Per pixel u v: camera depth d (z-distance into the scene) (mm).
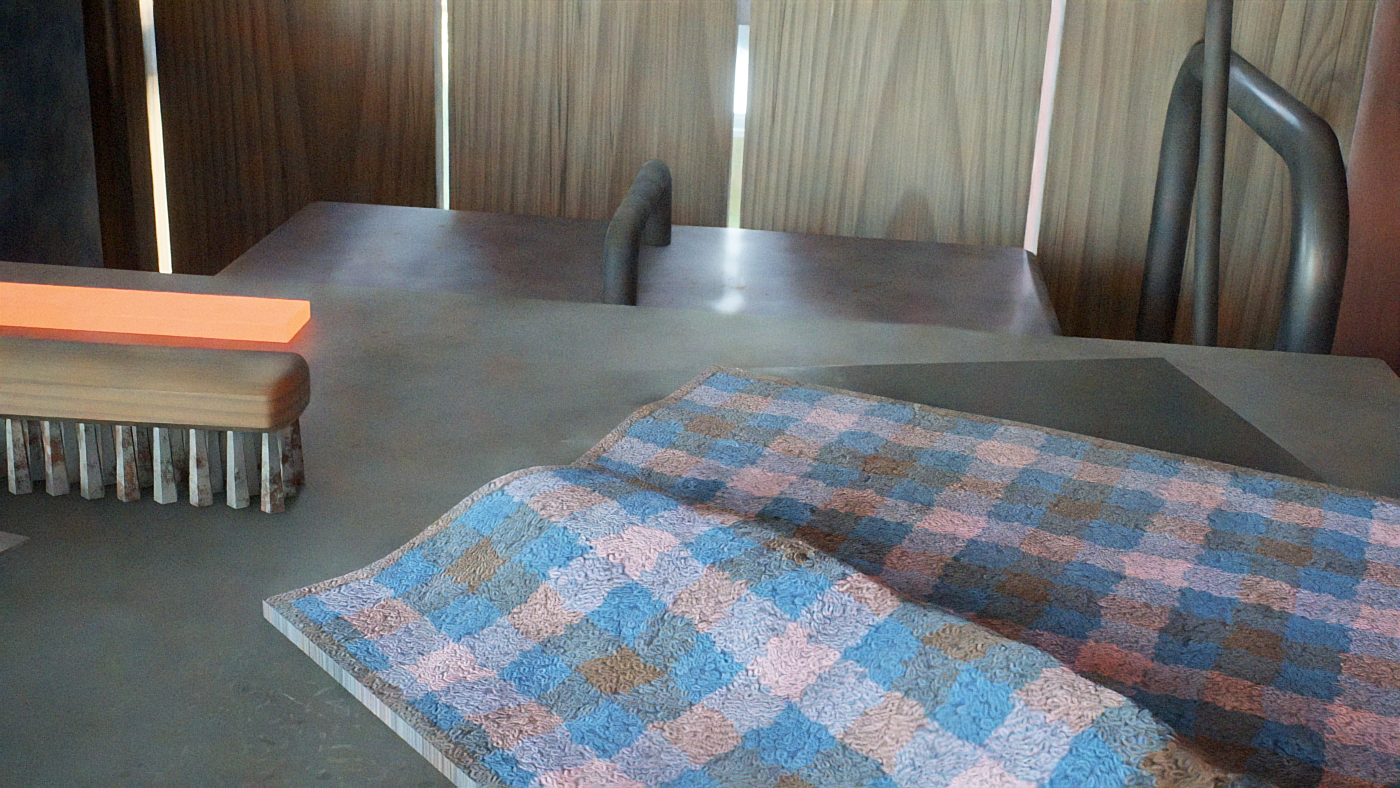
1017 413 485
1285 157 674
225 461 418
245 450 407
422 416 464
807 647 319
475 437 452
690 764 300
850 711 307
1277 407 501
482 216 939
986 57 1020
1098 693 291
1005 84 1025
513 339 529
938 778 290
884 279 857
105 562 374
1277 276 1050
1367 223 990
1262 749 313
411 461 435
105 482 413
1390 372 536
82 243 1038
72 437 410
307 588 357
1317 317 646
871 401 477
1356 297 1000
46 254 992
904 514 405
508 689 322
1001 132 1035
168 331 517
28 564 372
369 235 893
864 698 308
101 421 396
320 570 375
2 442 412
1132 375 521
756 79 1038
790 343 537
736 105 3891
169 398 391
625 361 514
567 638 334
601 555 349
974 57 1021
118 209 1108
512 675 326
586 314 556
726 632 327
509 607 345
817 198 1061
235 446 399
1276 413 496
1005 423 465
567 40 1041
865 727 303
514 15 1039
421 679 324
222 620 352
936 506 411
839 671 314
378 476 425
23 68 948
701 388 481
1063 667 299
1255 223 1040
